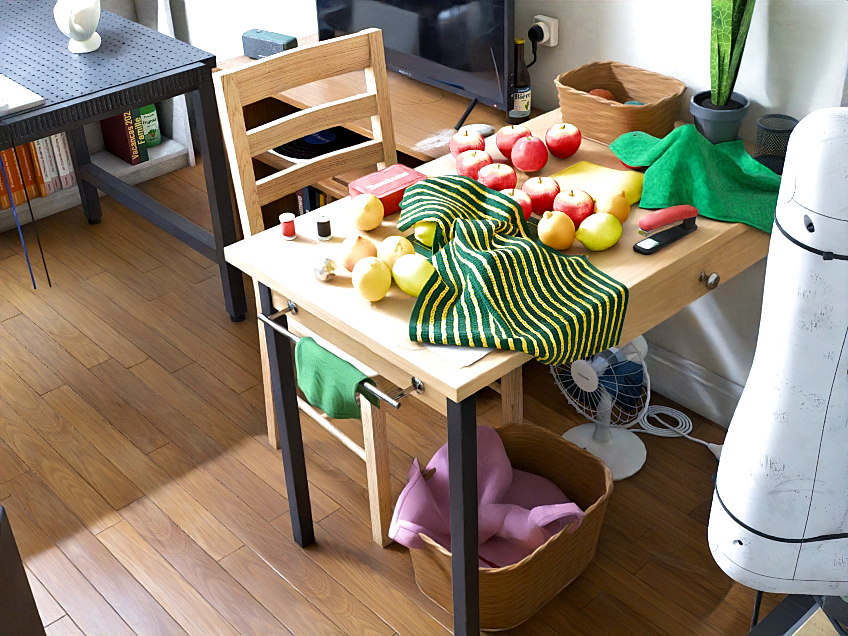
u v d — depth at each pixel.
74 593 2.284
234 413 2.790
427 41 2.681
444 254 1.901
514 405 2.474
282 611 2.222
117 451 2.677
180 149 4.030
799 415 0.931
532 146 2.171
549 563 2.135
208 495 2.529
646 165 2.070
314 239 2.009
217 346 3.055
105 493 2.547
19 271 3.459
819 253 0.828
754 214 2.025
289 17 3.398
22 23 3.039
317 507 2.481
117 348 3.064
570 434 2.636
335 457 2.628
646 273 1.862
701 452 2.595
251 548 2.378
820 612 1.234
